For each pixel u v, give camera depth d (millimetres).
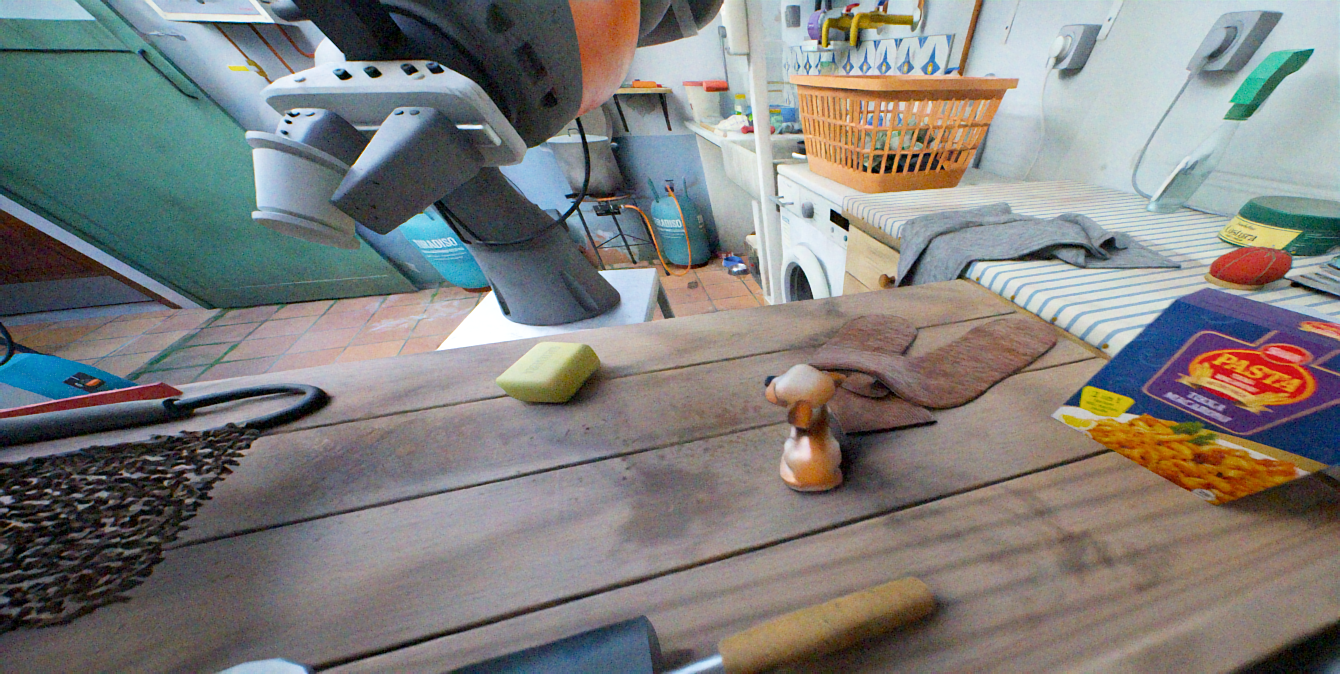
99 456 225
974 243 540
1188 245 554
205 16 1285
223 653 184
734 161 1429
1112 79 762
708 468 269
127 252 1772
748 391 333
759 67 946
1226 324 194
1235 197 666
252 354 1759
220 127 1510
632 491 254
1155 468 265
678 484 258
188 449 230
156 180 1603
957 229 561
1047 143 919
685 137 2092
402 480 261
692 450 281
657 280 952
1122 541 229
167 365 1692
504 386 296
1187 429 235
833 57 1538
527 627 193
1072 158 881
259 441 287
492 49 194
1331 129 554
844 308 446
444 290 2261
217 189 1669
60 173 1524
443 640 189
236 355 1753
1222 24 583
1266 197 549
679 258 2410
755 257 2118
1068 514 243
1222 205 684
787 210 1191
